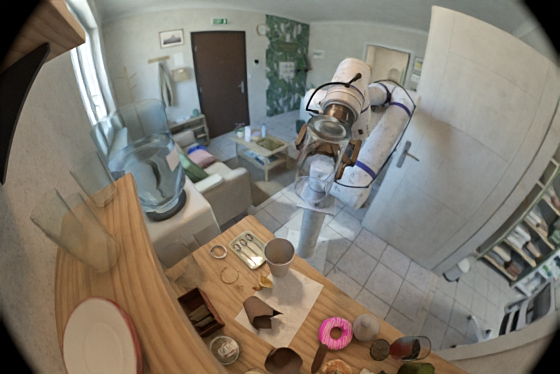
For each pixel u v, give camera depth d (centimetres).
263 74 328.7
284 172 244.3
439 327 84.4
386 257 146.1
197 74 235.0
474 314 79.3
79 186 27.0
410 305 107.0
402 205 128.9
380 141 71.8
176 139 204.7
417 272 129.8
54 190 15.7
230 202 148.3
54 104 17.0
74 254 12.5
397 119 69.1
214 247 61.1
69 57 21.7
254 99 351.8
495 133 50.6
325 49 336.2
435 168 94.6
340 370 29.0
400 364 28.1
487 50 30.8
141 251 15.3
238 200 154.6
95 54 77.7
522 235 69.0
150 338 8.9
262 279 51.4
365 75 35.4
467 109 60.2
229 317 42.7
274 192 213.0
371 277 132.3
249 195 163.3
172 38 167.9
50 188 14.5
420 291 114.8
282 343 37.6
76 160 28.4
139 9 101.0
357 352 34.0
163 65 186.5
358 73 33.0
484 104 49.6
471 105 56.9
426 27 145.5
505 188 54.3
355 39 273.8
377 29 227.9
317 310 45.2
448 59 53.7
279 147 212.8
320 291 49.9
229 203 148.1
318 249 154.8
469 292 98.8
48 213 12.4
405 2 100.4
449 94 65.1
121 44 119.6
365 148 76.0
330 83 34.9
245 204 165.1
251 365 32.2
